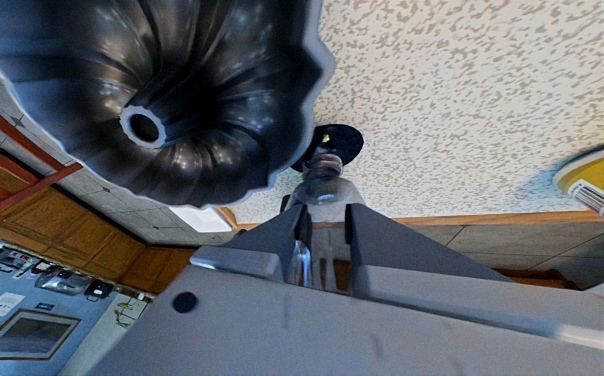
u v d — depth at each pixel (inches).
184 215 14.41
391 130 6.82
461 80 5.28
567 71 4.66
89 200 84.37
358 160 8.15
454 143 6.62
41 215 71.28
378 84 5.85
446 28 4.61
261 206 12.94
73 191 80.67
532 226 34.36
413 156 7.37
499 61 4.82
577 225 31.86
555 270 41.43
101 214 94.04
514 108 5.46
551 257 39.18
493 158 6.68
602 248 34.20
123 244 99.63
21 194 24.75
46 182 26.51
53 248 74.01
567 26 4.15
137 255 107.59
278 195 11.50
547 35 4.31
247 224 15.58
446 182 7.89
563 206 7.40
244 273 2.24
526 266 43.41
